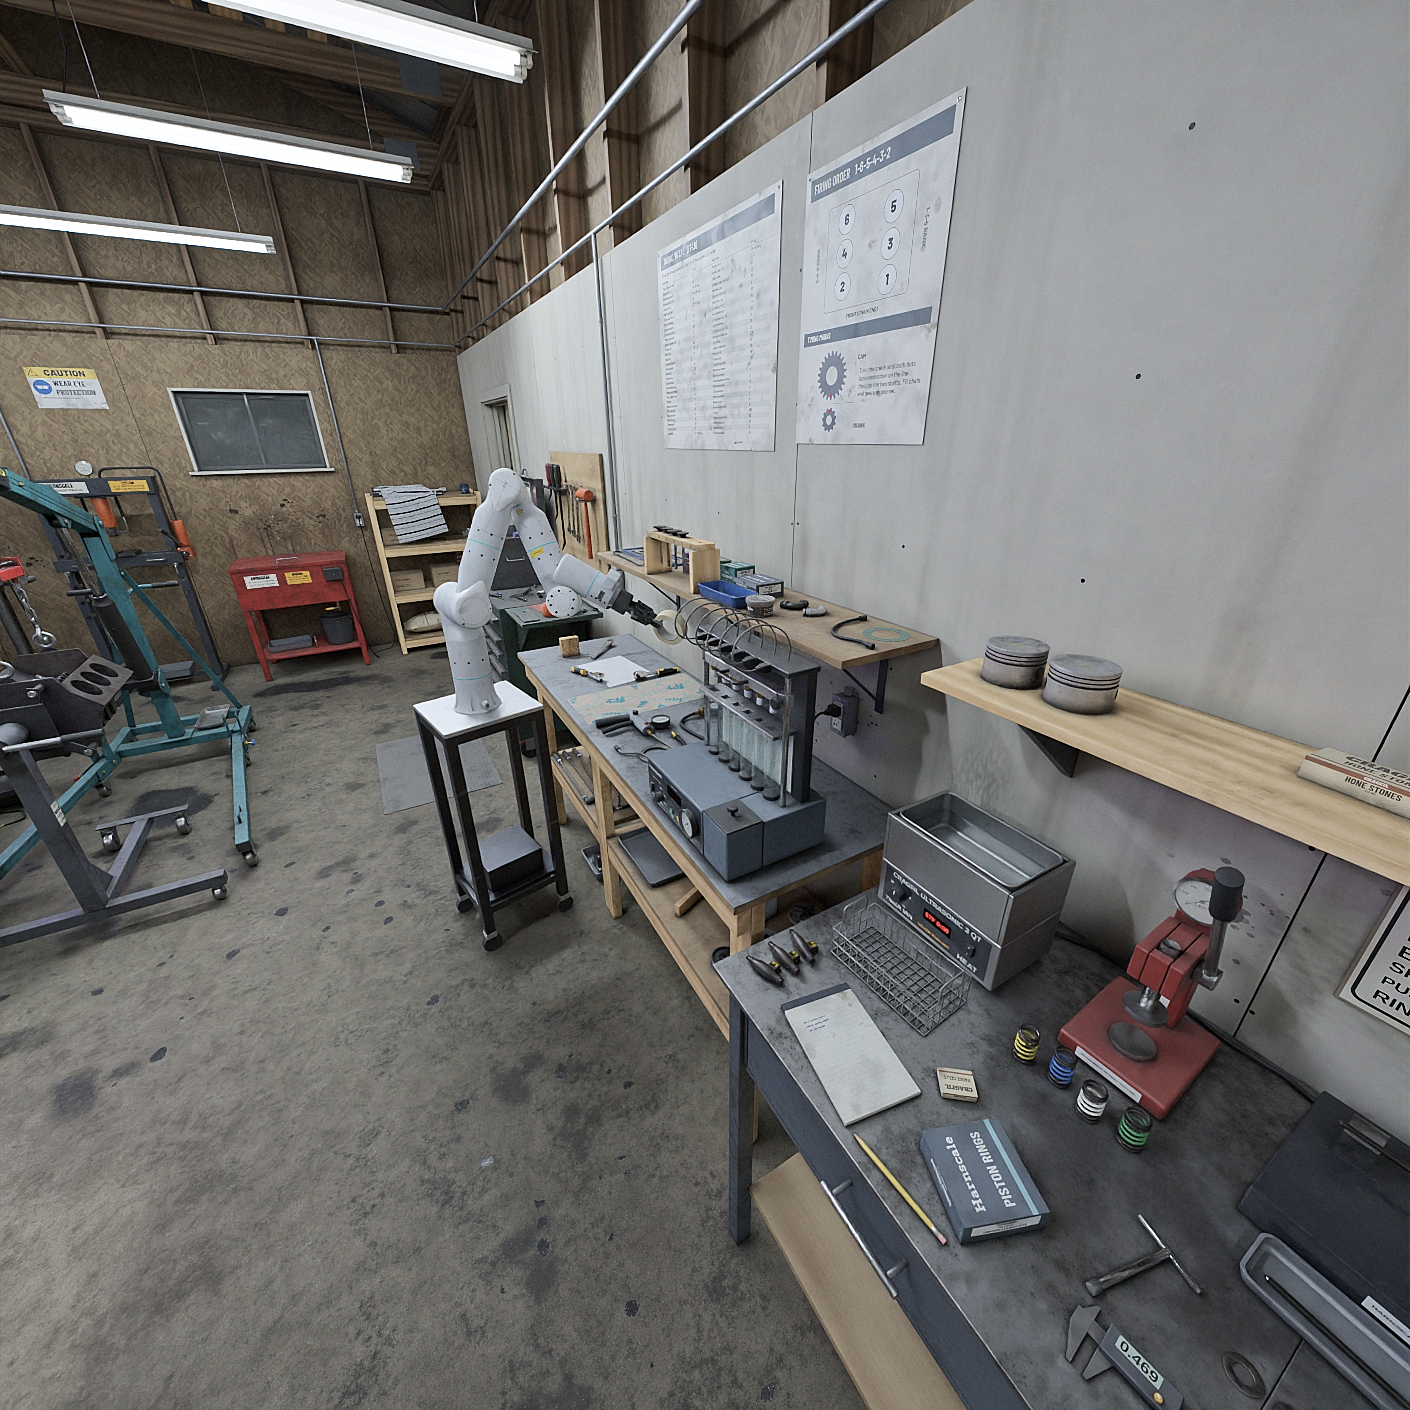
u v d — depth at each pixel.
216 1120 1.710
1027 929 1.006
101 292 4.118
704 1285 1.369
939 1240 0.715
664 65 1.931
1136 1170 0.783
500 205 3.476
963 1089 0.869
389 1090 1.785
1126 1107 0.856
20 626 4.243
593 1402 1.204
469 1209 1.507
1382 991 0.792
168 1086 1.801
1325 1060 0.865
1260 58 0.713
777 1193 1.345
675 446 2.141
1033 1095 0.873
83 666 2.375
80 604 4.264
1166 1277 0.683
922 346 1.187
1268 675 0.829
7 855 2.549
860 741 1.609
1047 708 0.919
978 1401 0.733
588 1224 1.477
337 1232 1.466
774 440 1.652
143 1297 1.358
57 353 4.034
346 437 4.978
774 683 1.278
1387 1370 0.614
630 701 2.181
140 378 4.268
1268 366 0.763
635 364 2.283
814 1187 1.355
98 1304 1.348
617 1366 1.251
